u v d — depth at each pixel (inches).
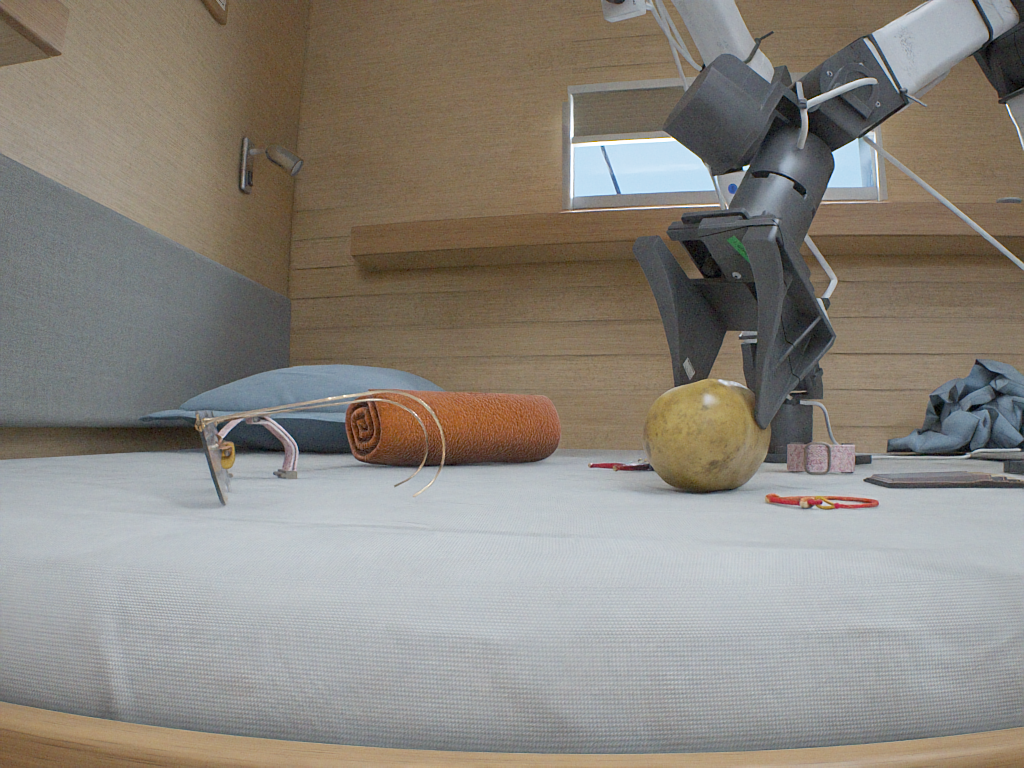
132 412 43.31
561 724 10.40
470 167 72.46
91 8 38.24
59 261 35.34
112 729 9.74
